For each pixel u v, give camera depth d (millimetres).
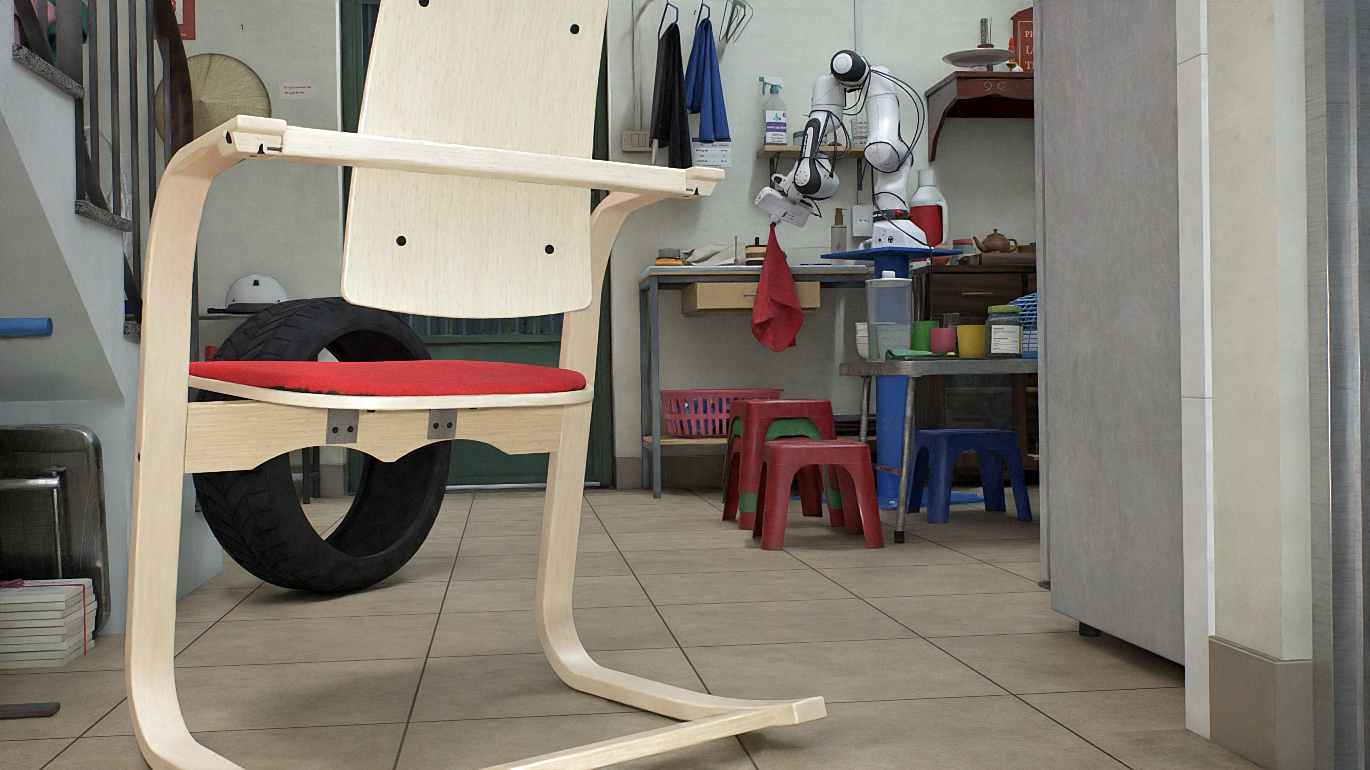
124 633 2359
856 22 5292
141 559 1545
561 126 1594
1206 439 1574
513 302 1584
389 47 1434
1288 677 1439
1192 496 1607
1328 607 1411
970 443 3896
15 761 1568
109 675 2022
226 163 1415
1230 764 1482
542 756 1402
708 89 4923
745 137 5254
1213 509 1575
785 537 3591
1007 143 5383
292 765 1534
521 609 2541
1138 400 1919
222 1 5013
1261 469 1473
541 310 1609
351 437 1677
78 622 2152
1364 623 1398
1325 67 1402
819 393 5294
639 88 5190
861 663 2024
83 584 2174
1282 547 1438
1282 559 1438
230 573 3078
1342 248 1405
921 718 1699
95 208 2166
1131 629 1952
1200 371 1584
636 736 1462
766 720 1548
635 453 5207
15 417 2336
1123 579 1975
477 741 1623
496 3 1493
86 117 4956
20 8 2014
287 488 2559
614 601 2615
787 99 5274
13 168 1888
